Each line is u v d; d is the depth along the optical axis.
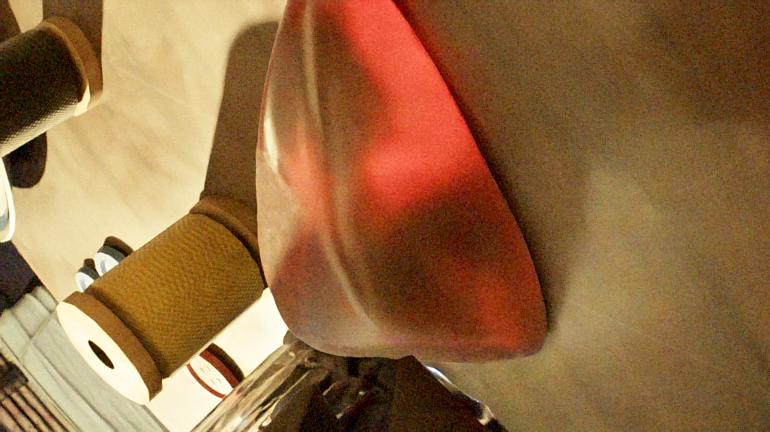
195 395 0.223
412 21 0.092
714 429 0.101
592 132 0.086
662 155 0.082
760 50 0.067
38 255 0.243
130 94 0.142
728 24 0.067
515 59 0.087
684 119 0.077
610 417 0.114
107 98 0.148
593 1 0.076
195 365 0.198
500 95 0.091
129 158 0.157
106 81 0.144
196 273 0.127
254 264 0.136
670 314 0.095
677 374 0.100
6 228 0.202
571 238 0.098
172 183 0.151
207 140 0.134
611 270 0.097
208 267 0.129
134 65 0.135
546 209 0.098
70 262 0.223
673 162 0.082
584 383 0.113
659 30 0.073
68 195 0.192
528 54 0.085
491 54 0.088
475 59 0.090
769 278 0.081
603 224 0.093
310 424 0.061
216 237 0.133
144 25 0.126
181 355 0.123
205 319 0.127
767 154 0.073
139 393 0.121
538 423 0.127
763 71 0.068
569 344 0.110
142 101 0.140
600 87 0.082
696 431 0.104
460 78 0.093
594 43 0.079
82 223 0.196
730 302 0.087
